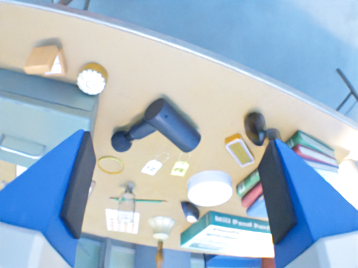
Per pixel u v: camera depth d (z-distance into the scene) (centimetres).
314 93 135.3
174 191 67.2
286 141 54.1
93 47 39.5
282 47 116.9
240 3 102.7
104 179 63.9
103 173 62.2
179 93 46.2
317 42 113.3
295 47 116.3
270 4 102.0
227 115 49.7
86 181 7.4
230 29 111.7
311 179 6.6
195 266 249.6
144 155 57.5
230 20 108.6
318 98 137.6
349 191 54.4
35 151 44.6
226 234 75.5
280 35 112.5
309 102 47.8
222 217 74.1
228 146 53.2
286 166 7.0
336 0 96.2
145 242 91.8
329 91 133.8
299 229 5.8
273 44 116.0
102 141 54.5
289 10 103.2
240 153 54.7
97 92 42.9
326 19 104.0
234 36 114.1
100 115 49.5
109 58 41.1
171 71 43.1
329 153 54.7
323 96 136.5
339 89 132.4
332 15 102.1
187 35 114.2
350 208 5.8
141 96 46.6
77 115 39.2
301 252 5.5
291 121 50.7
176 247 95.1
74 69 42.2
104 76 41.5
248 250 87.1
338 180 59.4
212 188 60.1
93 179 64.0
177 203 71.4
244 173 62.2
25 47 38.4
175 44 40.2
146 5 103.8
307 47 115.8
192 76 43.8
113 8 104.0
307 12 102.8
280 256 6.6
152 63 42.0
